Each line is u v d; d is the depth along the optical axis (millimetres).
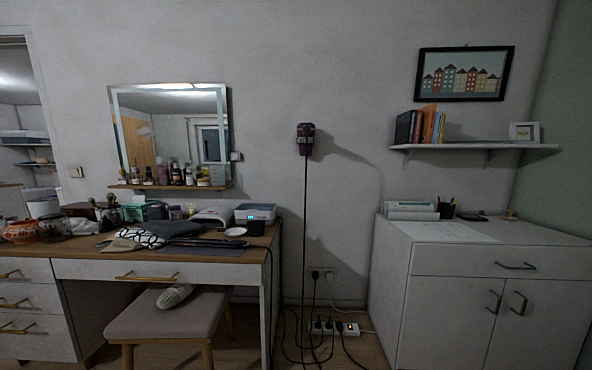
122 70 985
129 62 976
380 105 959
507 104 930
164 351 917
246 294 1220
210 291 821
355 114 973
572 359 749
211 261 650
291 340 975
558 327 724
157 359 881
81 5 934
